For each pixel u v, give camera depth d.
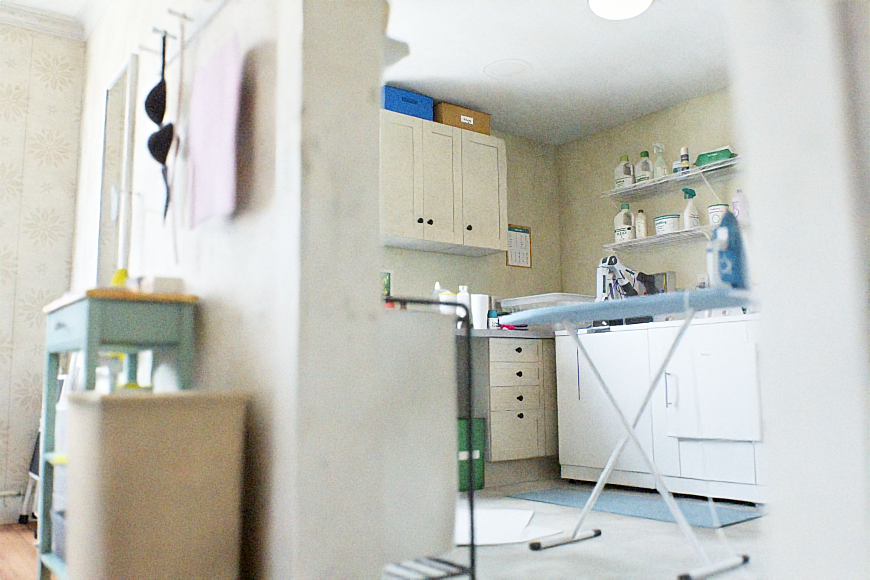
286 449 1.558
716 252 2.348
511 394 4.423
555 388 4.643
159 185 2.470
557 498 3.811
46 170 3.522
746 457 3.462
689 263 4.752
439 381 2.039
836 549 0.668
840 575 0.663
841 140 0.691
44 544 2.190
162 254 2.390
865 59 0.694
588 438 4.274
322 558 1.524
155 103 2.287
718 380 3.567
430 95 4.721
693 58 4.199
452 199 4.652
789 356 0.718
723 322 3.623
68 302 1.999
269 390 1.683
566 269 5.601
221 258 1.973
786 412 0.716
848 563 0.659
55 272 3.499
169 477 1.523
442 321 2.068
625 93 4.719
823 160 0.704
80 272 3.369
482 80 4.493
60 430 2.688
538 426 4.518
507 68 4.322
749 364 3.444
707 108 4.717
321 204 1.617
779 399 0.723
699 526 3.032
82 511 1.576
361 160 1.693
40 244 3.472
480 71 4.360
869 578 0.643
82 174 3.487
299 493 1.516
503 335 4.371
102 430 1.470
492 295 5.190
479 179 4.810
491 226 4.829
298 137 1.612
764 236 0.747
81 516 1.583
